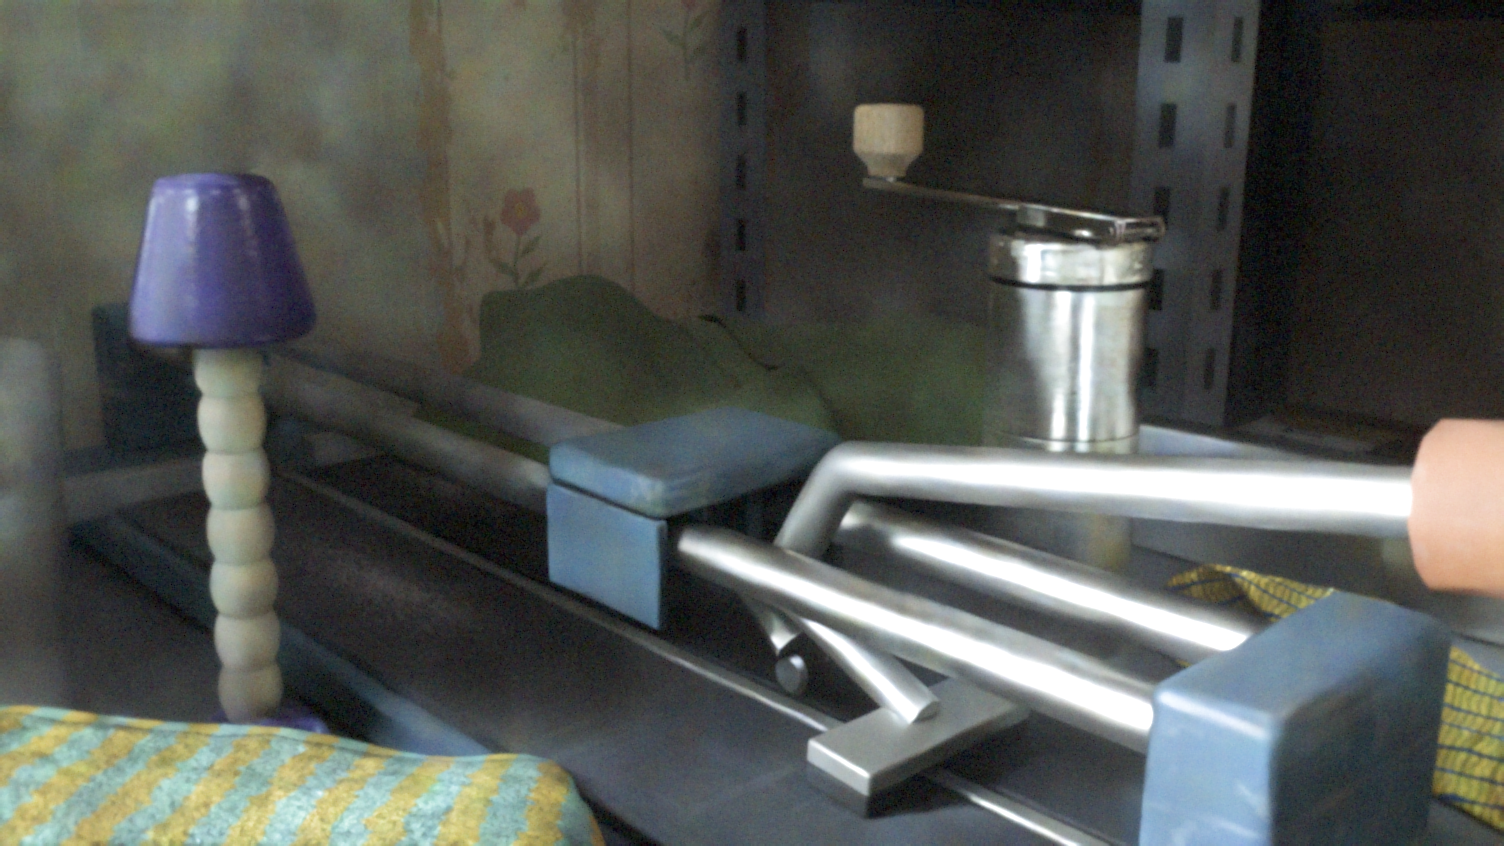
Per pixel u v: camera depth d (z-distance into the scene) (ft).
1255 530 1.812
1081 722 0.914
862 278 3.471
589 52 2.812
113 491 1.818
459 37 2.613
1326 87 4.494
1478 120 4.180
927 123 3.530
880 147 1.841
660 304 3.053
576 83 2.805
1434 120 4.270
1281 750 0.789
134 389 2.102
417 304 2.654
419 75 2.572
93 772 1.005
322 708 1.453
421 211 2.624
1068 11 3.646
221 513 1.238
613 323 2.073
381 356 1.875
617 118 2.887
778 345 2.338
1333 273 4.574
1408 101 4.317
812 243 3.332
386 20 2.510
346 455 2.033
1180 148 2.185
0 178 2.136
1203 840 0.829
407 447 1.511
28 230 2.176
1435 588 0.799
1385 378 4.505
